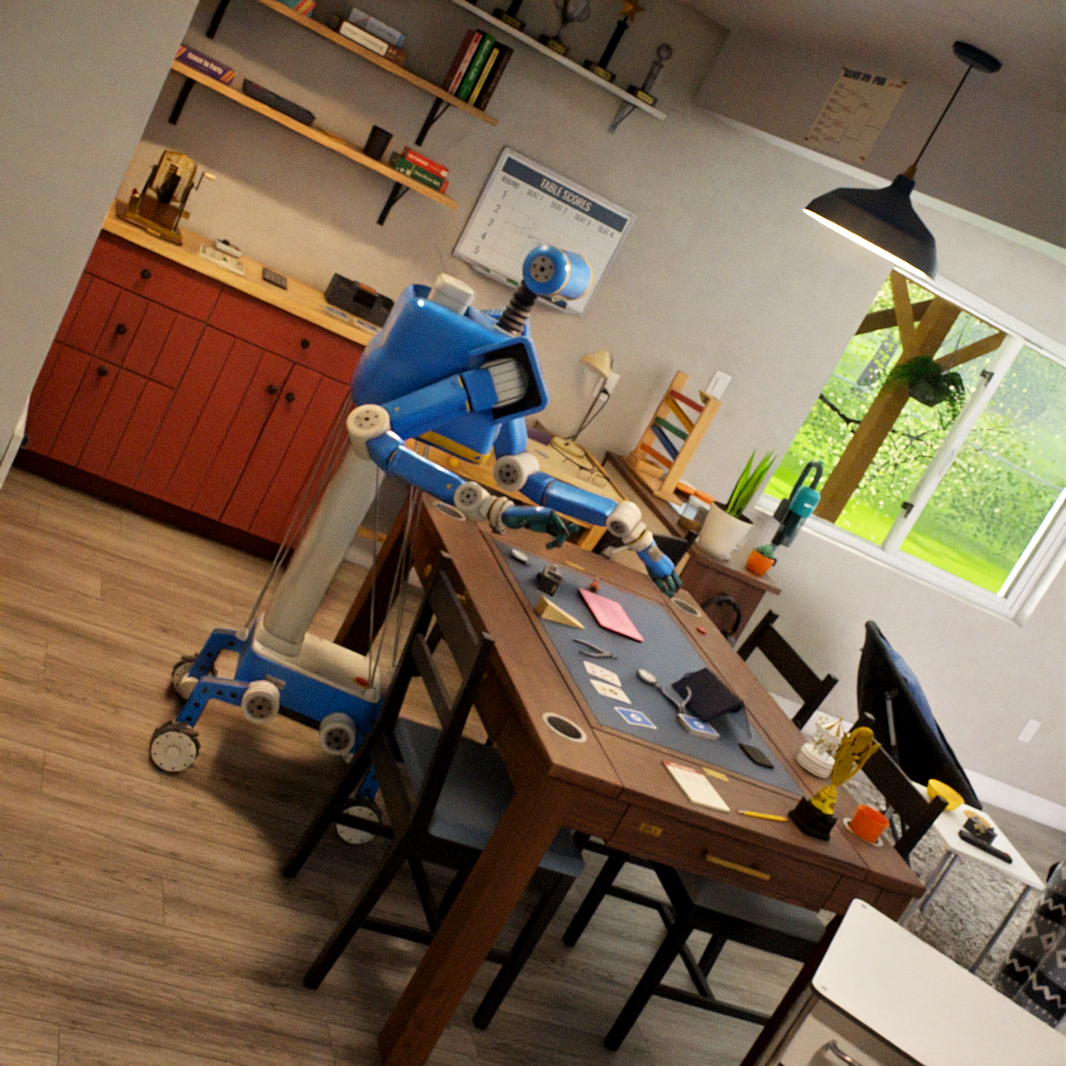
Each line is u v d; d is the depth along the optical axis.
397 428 3.302
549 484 3.812
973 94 3.739
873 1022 2.180
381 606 4.131
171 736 3.560
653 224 5.422
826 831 3.120
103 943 2.906
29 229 2.760
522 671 3.141
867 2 3.352
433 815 3.029
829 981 2.232
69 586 4.250
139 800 3.427
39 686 3.667
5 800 3.171
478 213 5.226
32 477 4.837
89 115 2.710
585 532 5.274
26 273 2.789
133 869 3.175
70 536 4.566
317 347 4.866
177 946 3.012
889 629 6.435
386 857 3.027
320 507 3.619
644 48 5.160
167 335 4.723
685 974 3.973
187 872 3.263
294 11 4.569
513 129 5.151
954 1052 2.223
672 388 5.596
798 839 3.050
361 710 3.713
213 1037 2.817
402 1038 2.961
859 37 3.882
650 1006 3.730
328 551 3.614
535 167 5.214
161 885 3.172
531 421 5.550
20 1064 2.515
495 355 3.420
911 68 3.922
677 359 5.662
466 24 4.971
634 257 5.453
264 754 3.922
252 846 3.488
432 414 3.309
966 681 6.664
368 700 3.697
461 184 5.179
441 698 3.028
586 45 5.103
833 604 6.305
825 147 4.312
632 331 5.567
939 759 5.210
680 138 5.321
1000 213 3.464
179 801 3.508
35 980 2.718
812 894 3.102
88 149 2.732
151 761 3.609
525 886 2.892
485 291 5.355
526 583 3.733
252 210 5.026
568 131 5.204
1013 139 3.523
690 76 5.242
